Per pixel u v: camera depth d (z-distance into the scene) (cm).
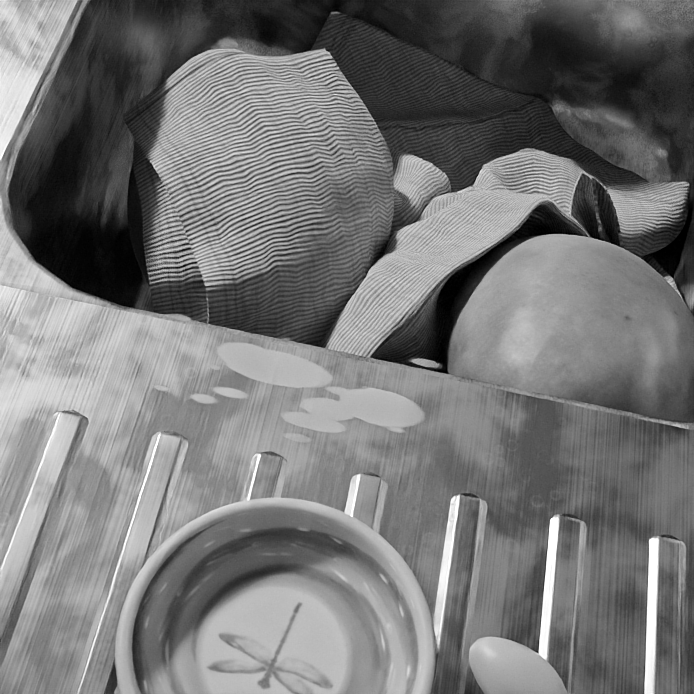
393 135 70.1
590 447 42.6
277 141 54.2
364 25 71.7
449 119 71.3
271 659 35.8
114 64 58.3
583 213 61.7
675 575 40.0
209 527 36.5
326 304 54.7
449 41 72.0
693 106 69.7
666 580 39.8
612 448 42.7
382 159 60.1
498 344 50.2
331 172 55.3
